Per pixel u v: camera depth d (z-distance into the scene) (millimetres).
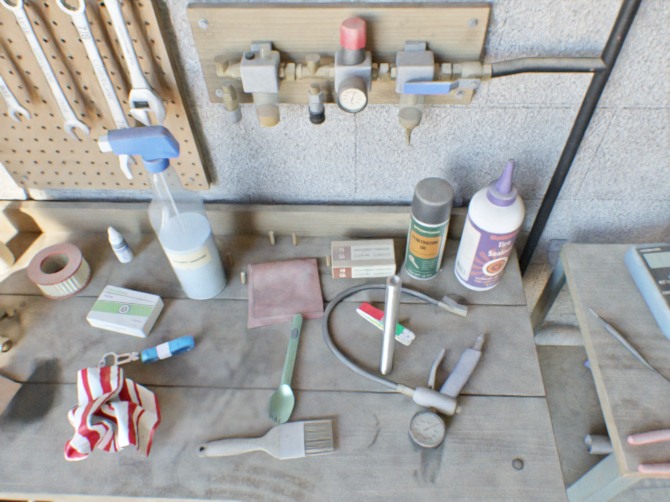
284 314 907
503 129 853
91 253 1009
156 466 762
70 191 1010
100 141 682
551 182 895
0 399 822
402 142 882
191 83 805
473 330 889
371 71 702
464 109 825
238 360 864
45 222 1021
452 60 737
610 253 958
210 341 887
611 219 1012
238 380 842
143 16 698
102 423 755
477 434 781
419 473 748
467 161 910
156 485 746
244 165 936
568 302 1246
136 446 739
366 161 918
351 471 752
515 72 719
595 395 1185
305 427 785
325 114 842
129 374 852
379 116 841
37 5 691
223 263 988
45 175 941
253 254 1000
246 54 709
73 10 666
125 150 693
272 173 949
